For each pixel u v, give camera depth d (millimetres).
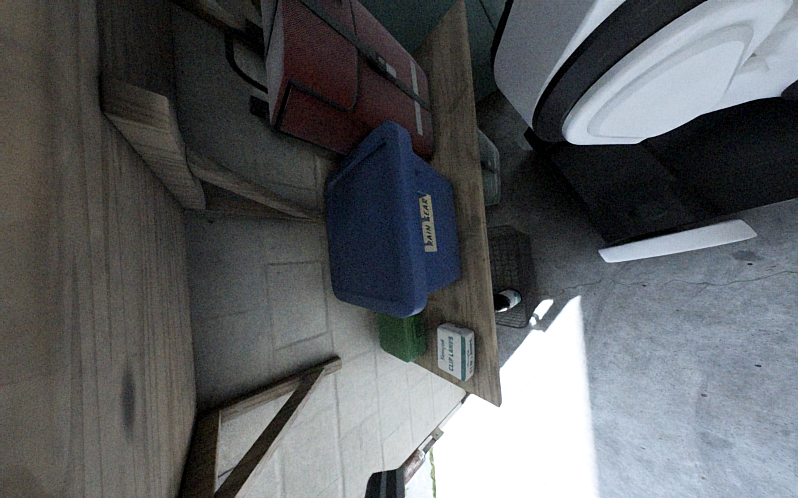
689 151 346
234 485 218
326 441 462
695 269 441
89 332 98
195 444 266
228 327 357
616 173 398
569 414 625
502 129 730
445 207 391
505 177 731
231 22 376
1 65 77
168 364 204
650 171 366
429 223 334
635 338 513
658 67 126
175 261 255
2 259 75
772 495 390
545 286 655
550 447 669
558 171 471
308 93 267
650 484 507
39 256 80
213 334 343
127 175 146
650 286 490
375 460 550
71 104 96
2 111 77
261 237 402
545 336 663
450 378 463
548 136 207
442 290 467
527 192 680
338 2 291
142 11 200
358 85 303
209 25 369
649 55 121
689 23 109
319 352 466
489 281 389
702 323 438
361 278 374
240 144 389
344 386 502
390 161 277
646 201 359
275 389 383
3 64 77
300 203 460
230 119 381
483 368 399
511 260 731
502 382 780
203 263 341
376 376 572
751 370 399
